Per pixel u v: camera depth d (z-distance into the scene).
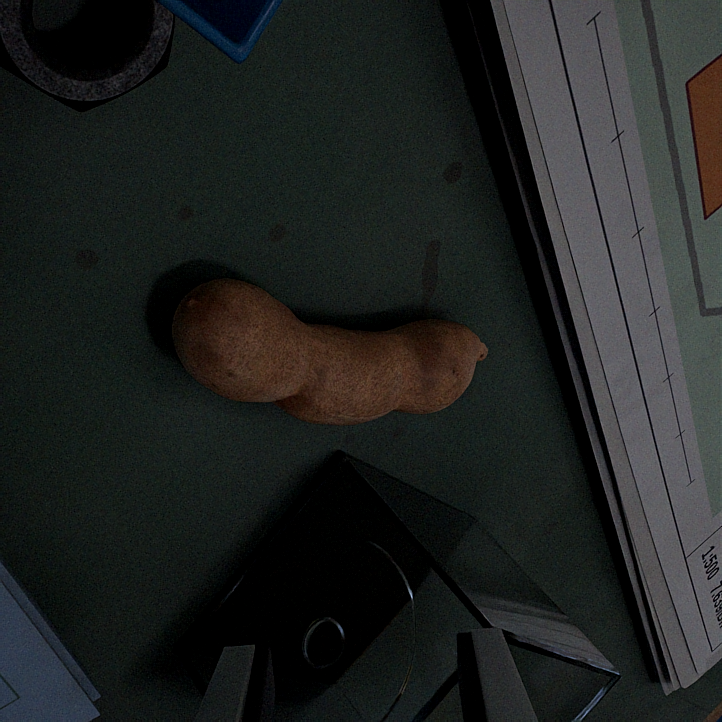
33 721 0.253
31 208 0.209
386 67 0.238
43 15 0.189
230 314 0.229
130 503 0.270
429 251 0.279
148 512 0.275
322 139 0.239
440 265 0.285
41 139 0.202
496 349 0.320
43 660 0.244
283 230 0.248
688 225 0.319
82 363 0.237
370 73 0.236
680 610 0.489
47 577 0.268
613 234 0.298
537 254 0.291
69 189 0.211
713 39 0.278
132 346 0.242
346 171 0.248
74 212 0.214
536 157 0.259
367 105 0.241
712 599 0.507
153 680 0.317
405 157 0.256
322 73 0.229
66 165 0.208
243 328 0.231
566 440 0.373
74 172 0.209
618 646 0.508
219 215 0.235
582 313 0.310
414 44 0.239
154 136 0.215
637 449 0.380
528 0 0.229
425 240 0.276
